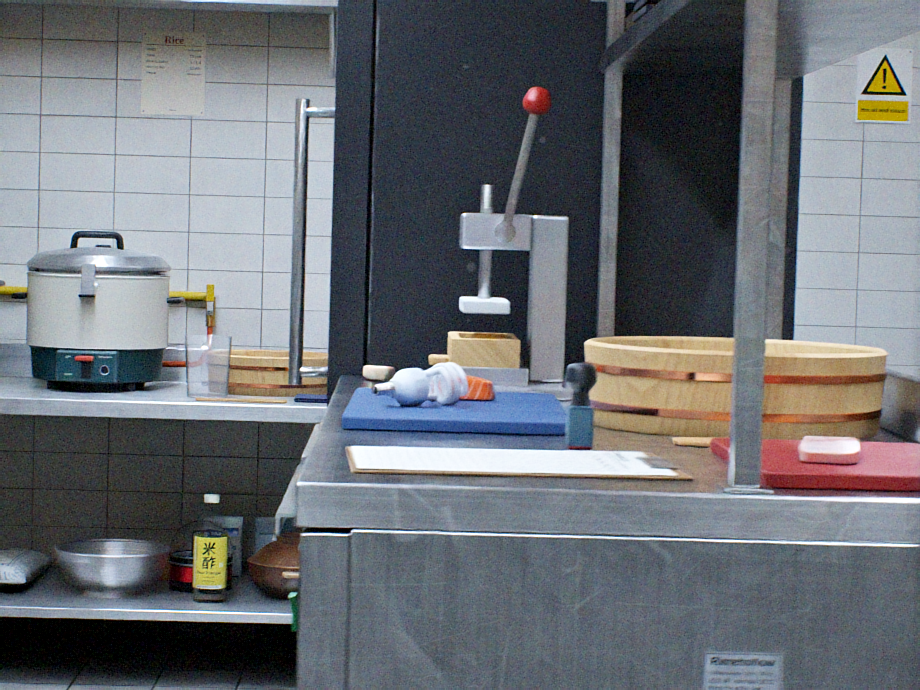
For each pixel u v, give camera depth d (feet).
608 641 6.411
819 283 19.555
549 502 6.385
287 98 19.346
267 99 19.342
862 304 19.575
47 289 17.928
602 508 6.390
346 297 11.102
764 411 8.124
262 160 19.369
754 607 6.417
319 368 11.204
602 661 6.413
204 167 19.358
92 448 19.462
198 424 19.476
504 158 11.076
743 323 6.430
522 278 11.110
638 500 6.391
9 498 19.466
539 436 8.031
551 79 11.061
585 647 6.410
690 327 11.145
